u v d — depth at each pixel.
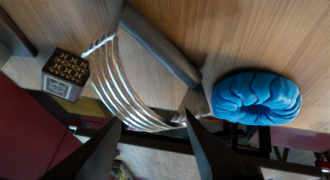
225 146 0.130
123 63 0.273
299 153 2.191
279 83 0.226
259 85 0.225
